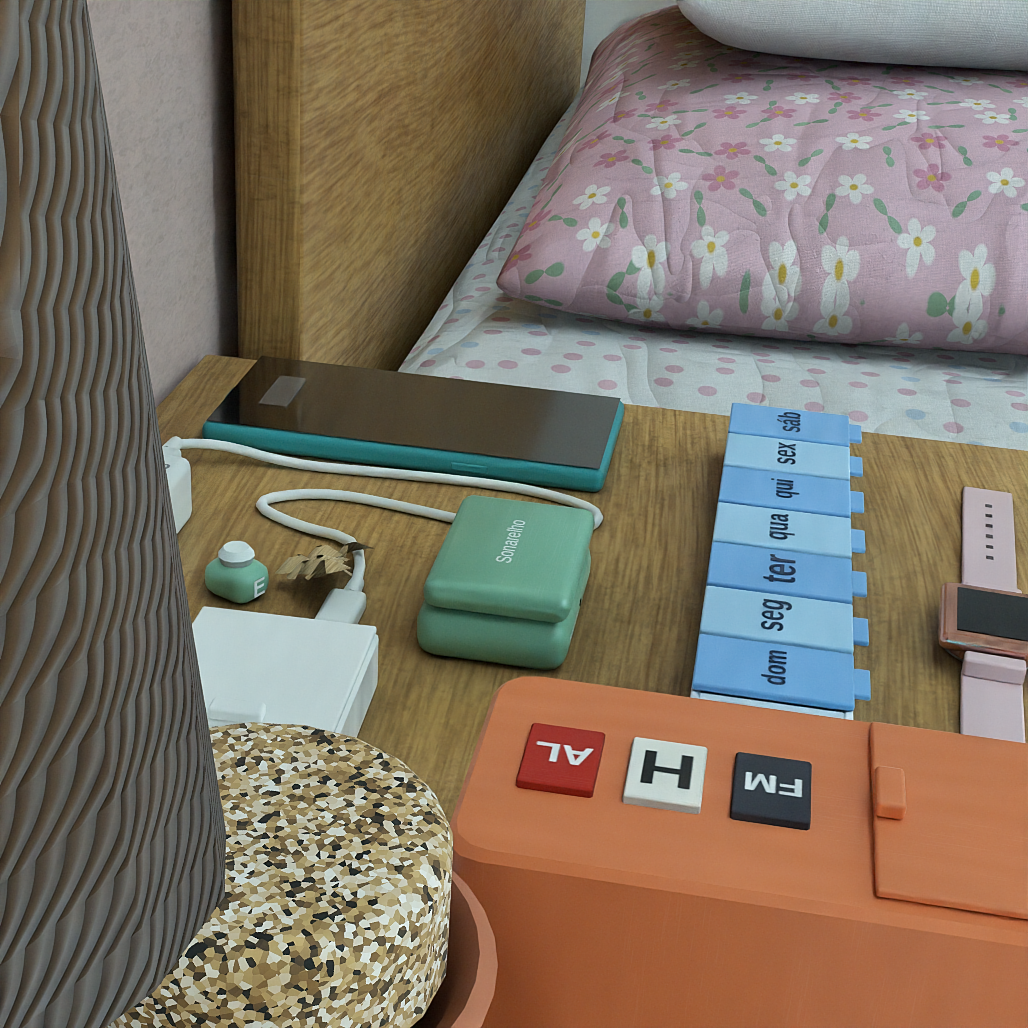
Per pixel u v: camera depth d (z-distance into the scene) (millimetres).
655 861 329
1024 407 825
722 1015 335
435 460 620
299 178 706
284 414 640
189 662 120
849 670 472
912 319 870
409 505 592
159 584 110
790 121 932
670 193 888
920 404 822
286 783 172
